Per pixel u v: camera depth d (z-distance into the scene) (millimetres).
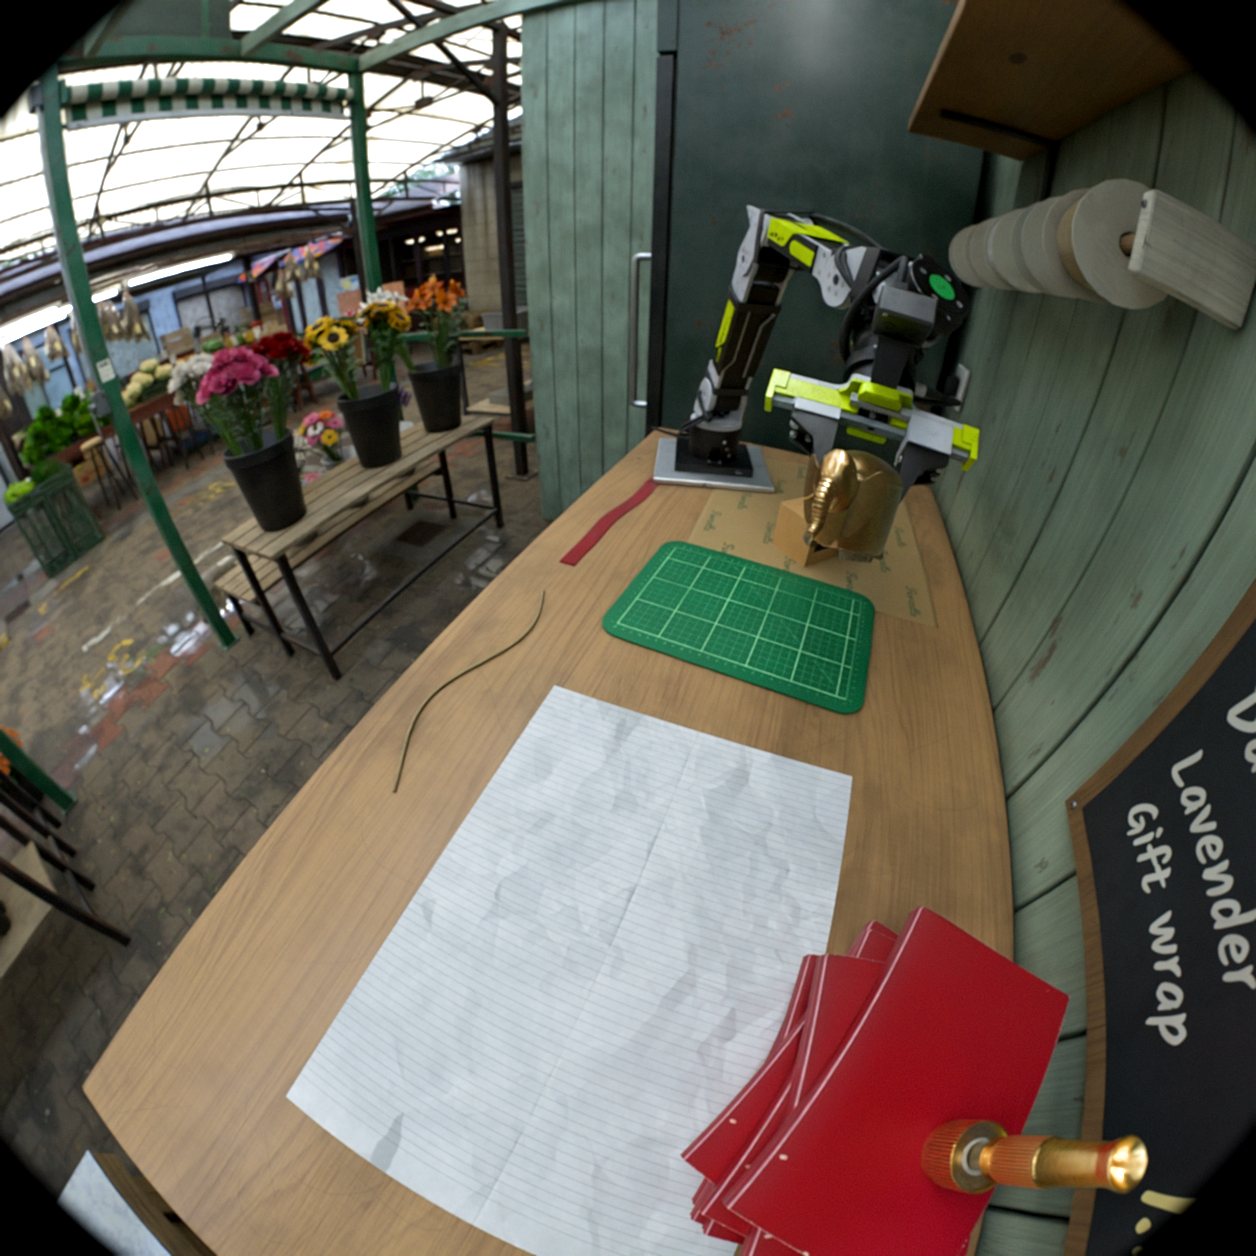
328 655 1590
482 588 2092
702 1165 155
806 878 337
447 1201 164
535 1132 205
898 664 513
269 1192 140
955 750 422
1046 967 230
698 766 417
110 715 1434
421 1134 195
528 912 319
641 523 730
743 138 655
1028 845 319
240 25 1098
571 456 2219
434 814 375
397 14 1458
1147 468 248
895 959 193
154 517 1326
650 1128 209
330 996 255
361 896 316
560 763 418
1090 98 185
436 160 4823
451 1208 160
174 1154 135
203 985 237
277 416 1255
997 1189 141
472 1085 224
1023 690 407
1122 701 252
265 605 1575
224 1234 105
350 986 263
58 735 1313
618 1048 249
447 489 2441
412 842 354
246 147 2677
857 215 681
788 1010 237
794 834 366
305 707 1562
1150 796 185
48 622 1874
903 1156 122
